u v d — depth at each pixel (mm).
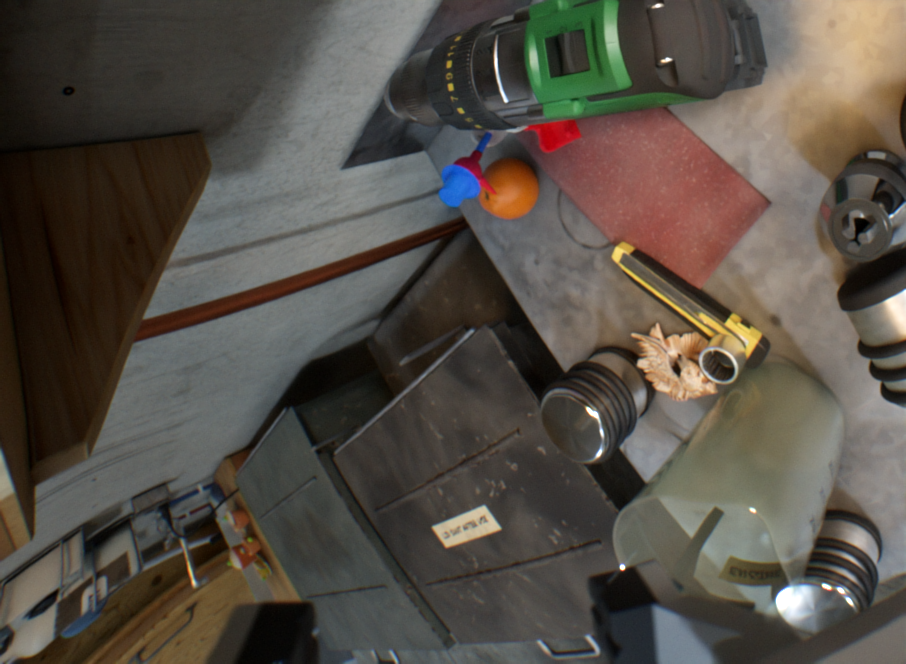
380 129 515
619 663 68
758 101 405
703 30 204
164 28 284
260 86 374
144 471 831
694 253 425
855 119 366
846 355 359
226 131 380
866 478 340
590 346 481
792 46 392
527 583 515
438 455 595
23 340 182
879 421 341
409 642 677
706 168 424
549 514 497
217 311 424
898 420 334
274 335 737
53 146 268
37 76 234
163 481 982
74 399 181
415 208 731
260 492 991
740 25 372
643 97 215
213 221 443
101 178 279
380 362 932
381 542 722
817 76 382
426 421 606
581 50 219
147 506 922
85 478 648
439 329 835
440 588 611
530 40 232
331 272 532
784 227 390
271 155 438
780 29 398
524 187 488
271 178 460
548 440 499
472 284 792
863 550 304
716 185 418
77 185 263
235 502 1156
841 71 373
